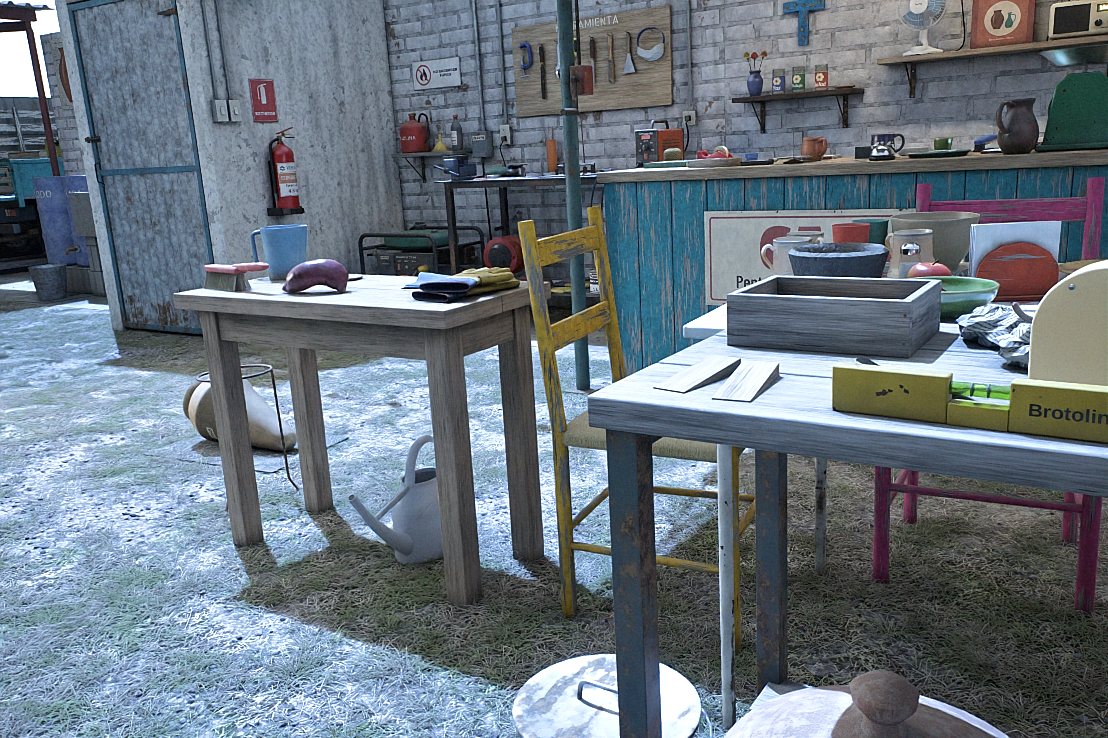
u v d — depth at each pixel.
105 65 5.525
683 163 3.786
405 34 6.136
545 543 2.450
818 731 1.072
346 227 6.052
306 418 2.677
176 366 4.849
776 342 1.038
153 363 4.963
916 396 0.755
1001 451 0.699
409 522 2.335
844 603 2.034
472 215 6.164
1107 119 2.921
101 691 1.866
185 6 5.019
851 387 0.786
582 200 5.682
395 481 2.945
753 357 1.008
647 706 0.956
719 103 5.071
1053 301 0.762
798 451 0.787
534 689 1.363
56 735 1.749
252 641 2.040
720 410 0.821
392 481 2.946
